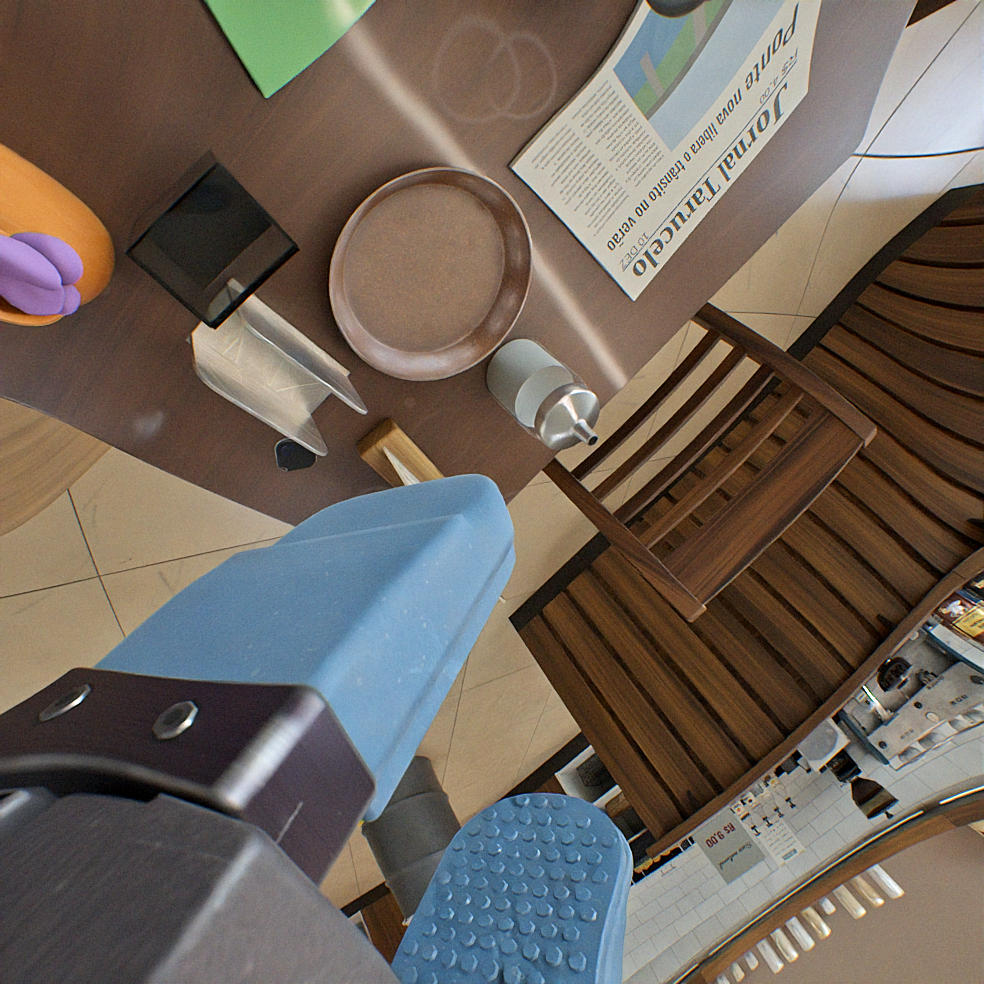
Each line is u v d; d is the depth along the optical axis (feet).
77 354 1.155
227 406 1.463
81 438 1.595
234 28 0.948
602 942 0.264
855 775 9.361
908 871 9.492
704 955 10.480
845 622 5.283
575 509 6.848
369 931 12.812
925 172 5.983
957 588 4.563
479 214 1.442
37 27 0.925
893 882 9.262
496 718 9.651
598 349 1.979
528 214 1.525
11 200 0.815
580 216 1.579
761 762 4.921
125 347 1.215
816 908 9.858
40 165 0.974
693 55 1.377
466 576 0.193
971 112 5.732
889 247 6.469
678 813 5.475
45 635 4.241
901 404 5.736
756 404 6.854
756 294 5.935
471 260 1.519
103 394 1.251
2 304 0.790
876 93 1.817
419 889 7.342
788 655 5.504
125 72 0.953
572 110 1.336
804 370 2.681
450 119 1.245
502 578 0.224
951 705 8.639
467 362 1.651
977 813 8.938
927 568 5.009
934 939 9.296
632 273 1.804
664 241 1.778
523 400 1.689
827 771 10.596
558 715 10.994
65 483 1.649
